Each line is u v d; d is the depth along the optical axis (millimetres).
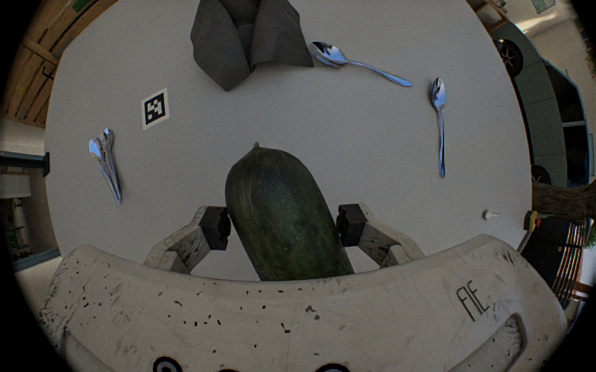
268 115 250
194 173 230
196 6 237
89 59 186
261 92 250
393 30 295
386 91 280
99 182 196
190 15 235
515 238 360
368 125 271
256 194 72
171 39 229
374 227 74
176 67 230
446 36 328
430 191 285
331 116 263
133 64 215
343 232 86
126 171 210
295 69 259
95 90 196
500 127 347
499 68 385
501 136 345
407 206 275
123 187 208
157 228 216
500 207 332
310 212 79
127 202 208
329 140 261
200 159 233
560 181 842
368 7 291
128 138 213
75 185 179
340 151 262
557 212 428
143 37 218
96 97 197
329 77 266
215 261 228
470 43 352
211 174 234
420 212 279
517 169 364
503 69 395
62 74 156
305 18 267
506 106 368
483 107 332
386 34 291
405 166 278
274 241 72
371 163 269
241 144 242
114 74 206
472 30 369
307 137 256
